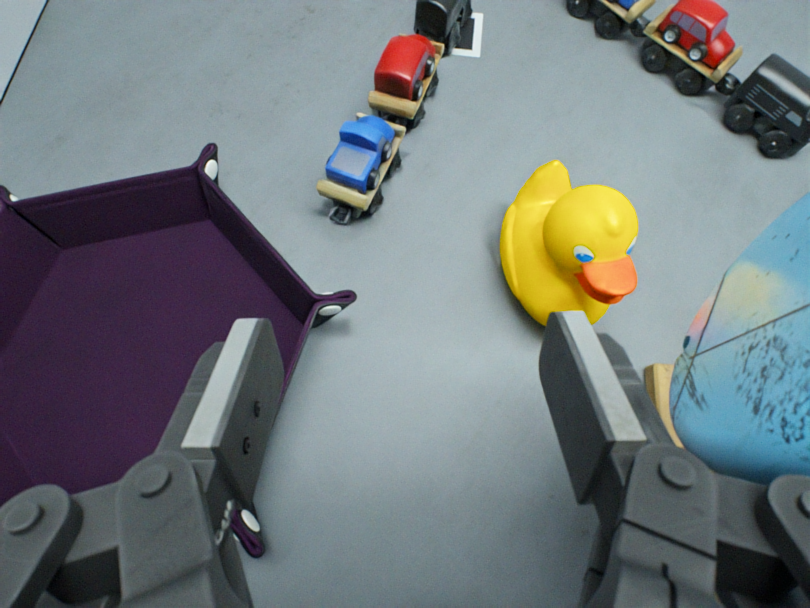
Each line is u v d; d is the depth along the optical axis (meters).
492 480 0.250
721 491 0.071
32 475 0.246
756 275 0.123
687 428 0.114
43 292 0.279
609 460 0.078
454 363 0.270
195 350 0.268
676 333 0.276
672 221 0.299
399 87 0.283
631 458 0.077
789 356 0.092
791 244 0.115
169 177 0.262
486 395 0.264
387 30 0.348
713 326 0.131
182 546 0.063
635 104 0.328
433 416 0.261
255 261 0.273
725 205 0.303
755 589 0.070
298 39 0.346
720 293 0.138
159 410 0.257
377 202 0.287
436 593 0.233
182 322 0.273
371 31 0.348
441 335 0.275
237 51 0.342
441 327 0.277
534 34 0.348
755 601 0.071
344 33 0.348
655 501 0.065
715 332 0.127
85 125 0.322
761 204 0.303
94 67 0.338
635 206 0.302
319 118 0.323
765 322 0.107
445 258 0.290
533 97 0.329
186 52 0.342
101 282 0.281
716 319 0.131
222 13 0.354
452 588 0.234
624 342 0.274
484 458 0.254
